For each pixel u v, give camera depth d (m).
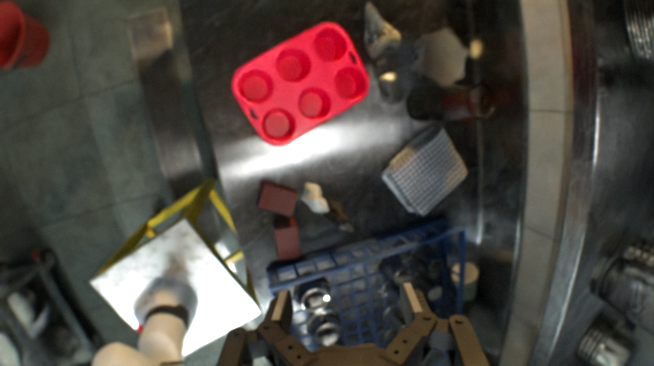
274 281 0.685
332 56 0.567
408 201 0.660
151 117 1.226
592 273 0.289
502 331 0.787
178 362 0.560
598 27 0.185
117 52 1.093
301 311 0.728
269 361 0.163
